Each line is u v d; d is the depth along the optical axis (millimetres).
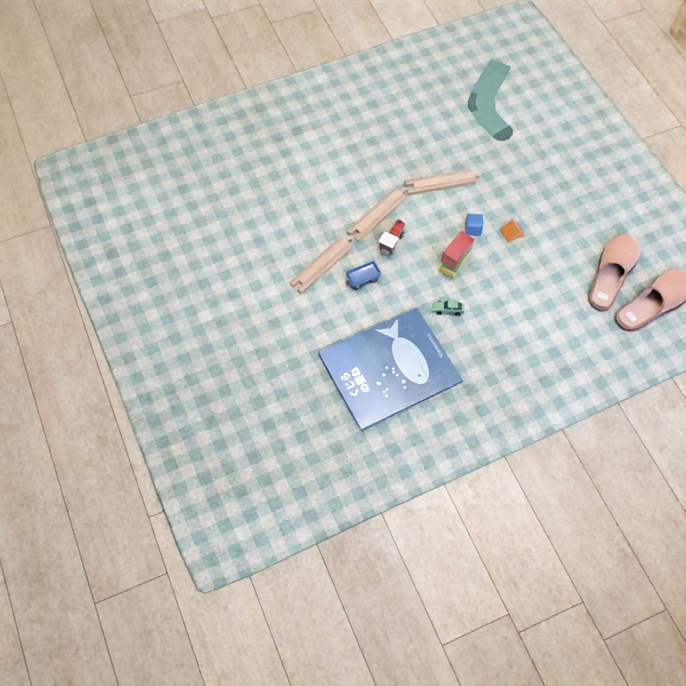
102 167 2128
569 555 1729
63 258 2007
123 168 2129
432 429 1840
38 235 2034
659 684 1622
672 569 1724
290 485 1770
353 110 2244
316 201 2105
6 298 1952
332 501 1758
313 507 1751
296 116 2227
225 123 2208
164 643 1622
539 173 2172
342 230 2068
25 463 1775
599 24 2432
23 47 2309
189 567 1687
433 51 2354
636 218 2118
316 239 2053
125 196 2090
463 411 1862
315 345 1922
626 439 1850
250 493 1759
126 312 1942
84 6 2388
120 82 2264
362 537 1730
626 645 1653
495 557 1721
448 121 2240
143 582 1673
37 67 2277
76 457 1785
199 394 1856
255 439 1813
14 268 1989
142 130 2187
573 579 1707
